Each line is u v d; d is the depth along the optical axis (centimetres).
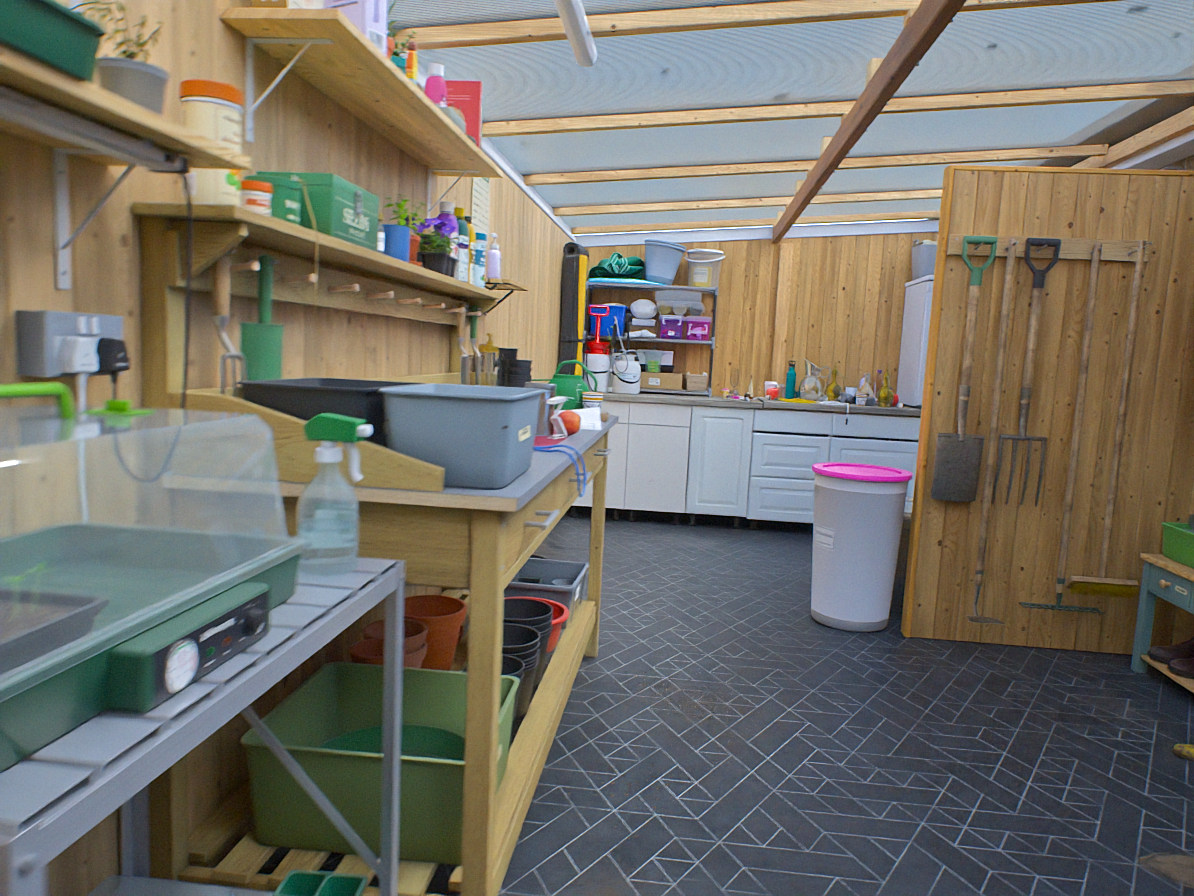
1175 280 337.4
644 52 271.1
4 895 55.6
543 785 225.4
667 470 573.5
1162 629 353.0
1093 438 347.5
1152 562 326.4
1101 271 340.1
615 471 577.4
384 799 136.3
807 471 563.5
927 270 576.2
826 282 611.1
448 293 295.2
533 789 192.4
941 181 491.4
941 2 199.6
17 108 87.5
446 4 230.7
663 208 532.8
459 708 188.5
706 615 381.7
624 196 509.6
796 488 565.5
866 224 602.5
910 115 352.1
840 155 344.1
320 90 195.9
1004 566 357.1
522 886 182.6
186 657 78.0
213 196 135.9
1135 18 254.4
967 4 229.3
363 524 137.9
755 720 272.8
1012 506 354.0
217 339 160.2
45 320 111.4
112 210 129.2
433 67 251.5
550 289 528.4
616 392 582.2
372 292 218.1
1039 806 227.3
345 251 173.5
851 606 366.2
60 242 118.6
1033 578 356.8
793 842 204.5
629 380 578.9
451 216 267.4
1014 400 349.1
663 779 231.8
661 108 332.3
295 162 186.6
